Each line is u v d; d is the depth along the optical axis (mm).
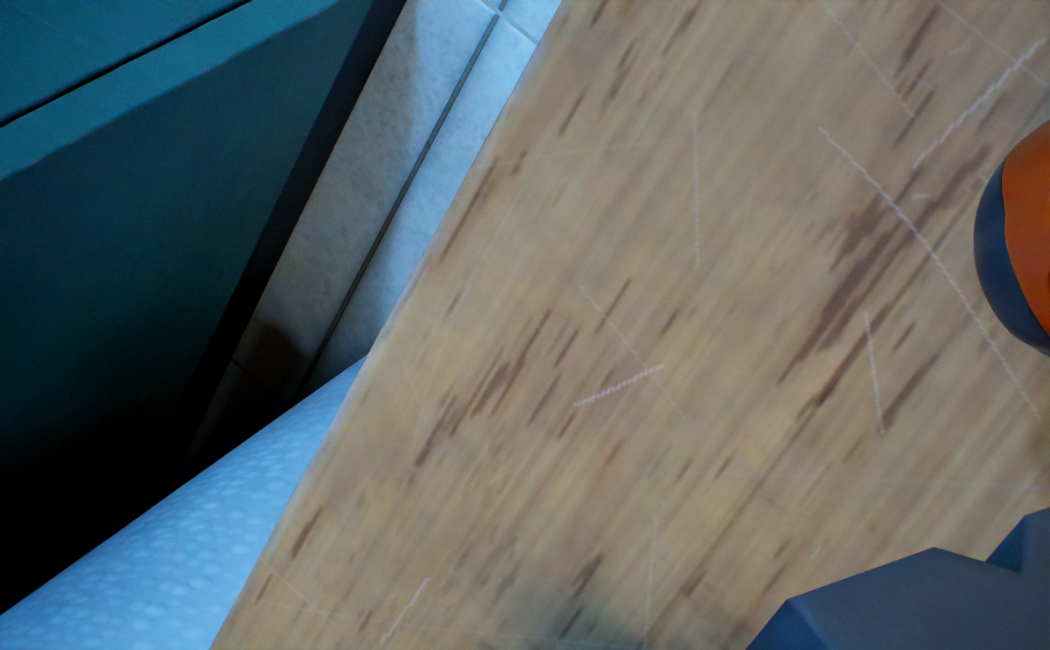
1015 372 211
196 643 1086
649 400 233
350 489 260
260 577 274
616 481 240
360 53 1331
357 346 1467
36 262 1140
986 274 183
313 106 1314
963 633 60
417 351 246
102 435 1404
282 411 1525
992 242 182
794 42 208
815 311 219
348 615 269
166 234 1262
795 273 218
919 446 219
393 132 1380
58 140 1075
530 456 244
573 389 238
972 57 200
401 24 1344
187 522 1184
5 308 1147
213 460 1579
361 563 264
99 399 1355
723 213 220
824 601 59
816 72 208
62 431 1340
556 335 236
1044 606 63
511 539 251
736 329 224
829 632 58
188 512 1197
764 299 221
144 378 1396
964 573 62
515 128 228
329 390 1330
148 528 1195
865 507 225
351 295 1452
